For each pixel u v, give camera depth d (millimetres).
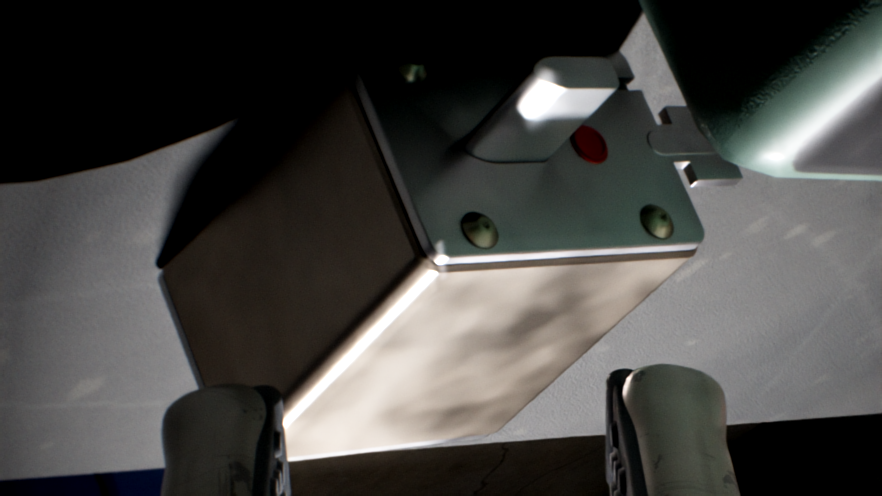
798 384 486
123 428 374
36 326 332
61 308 330
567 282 309
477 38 309
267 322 312
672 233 313
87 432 370
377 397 319
